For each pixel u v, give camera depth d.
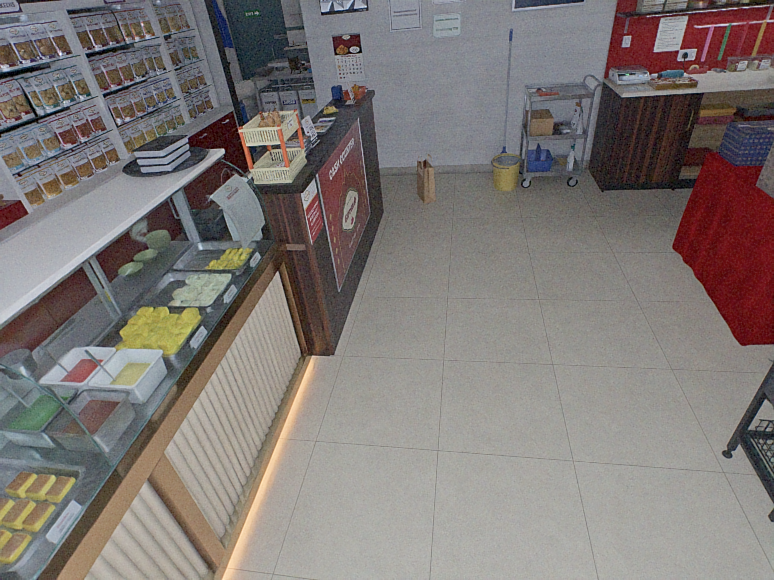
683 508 1.770
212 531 1.612
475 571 1.657
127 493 1.201
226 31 8.211
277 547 1.796
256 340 2.017
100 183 3.090
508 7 3.936
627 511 1.781
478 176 4.760
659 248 3.303
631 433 2.066
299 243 2.240
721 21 3.751
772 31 3.738
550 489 1.885
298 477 2.043
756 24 3.727
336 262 2.686
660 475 1.889
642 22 3.837
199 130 4.223
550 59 4.118
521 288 3.060
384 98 4.542
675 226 3.537
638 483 1.870
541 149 4.504
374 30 4.201
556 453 2.019
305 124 2.448
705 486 1.833
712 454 1.944
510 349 2.589
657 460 1.946
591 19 3.895
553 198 4.155
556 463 1.979
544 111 4.222
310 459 2.115
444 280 3.227
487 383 2.395
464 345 2.653
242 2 7.988
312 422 2.292
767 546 1.633
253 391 1.985
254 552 1.788
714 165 2.769
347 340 2.789
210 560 1.629
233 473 1.820
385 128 4.716
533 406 2.243
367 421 2.265
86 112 3.200
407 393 2.391
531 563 1.661
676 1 3.567
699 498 1.796
